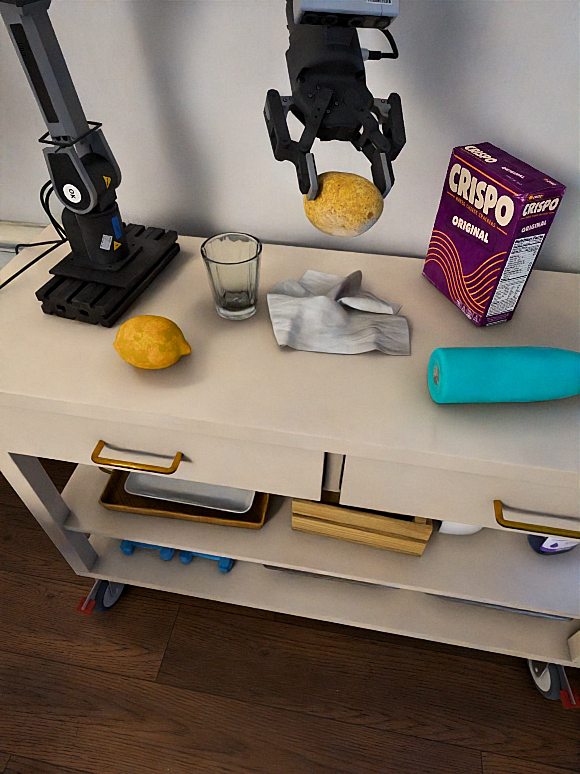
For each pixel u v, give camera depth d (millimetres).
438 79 726
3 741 1110
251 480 731
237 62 756
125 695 1173
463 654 1239
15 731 1123
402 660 1229
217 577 1185
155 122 842
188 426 637
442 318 770
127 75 796
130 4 727
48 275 847
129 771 1074
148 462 746
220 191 910
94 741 1111
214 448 689
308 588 1168
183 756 1092
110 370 684
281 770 1076
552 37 669
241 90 783
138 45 763
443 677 1203
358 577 972
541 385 600
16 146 917
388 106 487
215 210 939
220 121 822
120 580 1192
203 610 1310
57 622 1287
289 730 1127
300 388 662
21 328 747
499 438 605
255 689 1183
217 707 1157
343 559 995
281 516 1061
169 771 1074
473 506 679
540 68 695
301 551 1006
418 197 854
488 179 647
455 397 608
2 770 1074
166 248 852
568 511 649
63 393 654
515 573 977
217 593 1159
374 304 757
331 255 897
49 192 743
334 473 716
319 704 1163
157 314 773
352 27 446
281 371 685
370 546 1015
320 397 651
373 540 995
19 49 585
